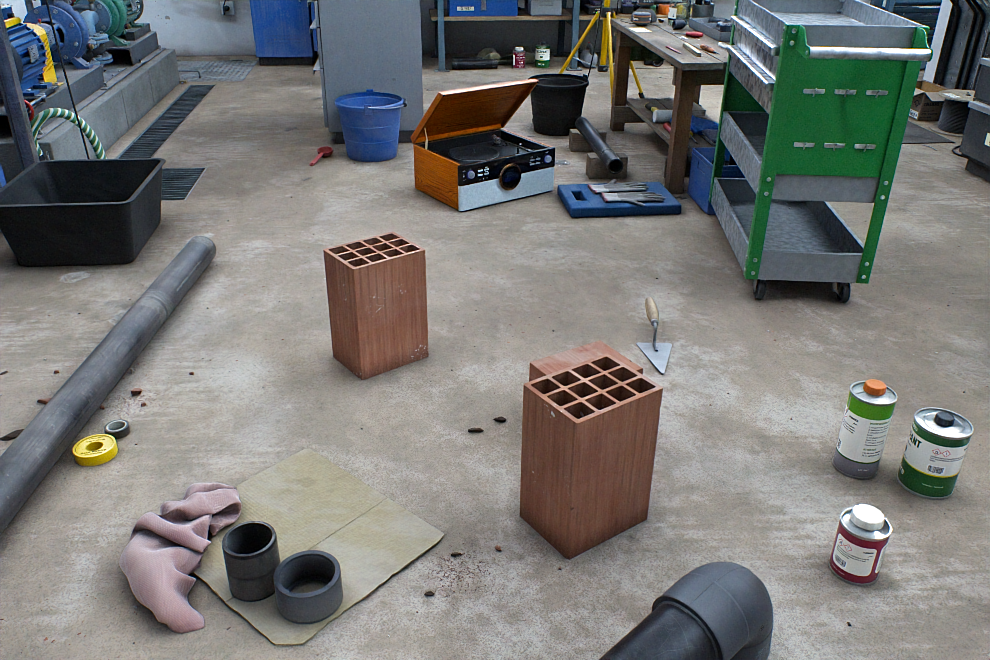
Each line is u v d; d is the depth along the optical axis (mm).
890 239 2935
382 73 3813
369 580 1471
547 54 5577
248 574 1395
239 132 4116
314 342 2241
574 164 3694
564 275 2640
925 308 2455
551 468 1488
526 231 2973
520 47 5572
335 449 1818
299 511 1631
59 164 2928
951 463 1646
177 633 1369
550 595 1449
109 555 1526
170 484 1707
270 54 5558
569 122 4078
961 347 2248
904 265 2734
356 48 3752
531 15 5485
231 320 2349
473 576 1487
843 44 2136
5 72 2852
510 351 2207
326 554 1441
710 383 2073
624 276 2638
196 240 2635
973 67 4410
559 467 1465
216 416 1926
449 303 2456
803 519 1630
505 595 1448
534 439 1510
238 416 1927
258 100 4725
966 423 1664
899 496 1694
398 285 2030
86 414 1849
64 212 2557
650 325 2344
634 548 1554
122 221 2596
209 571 1486
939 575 1500
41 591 1448
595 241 2895
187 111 4489
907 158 3819
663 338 2278
